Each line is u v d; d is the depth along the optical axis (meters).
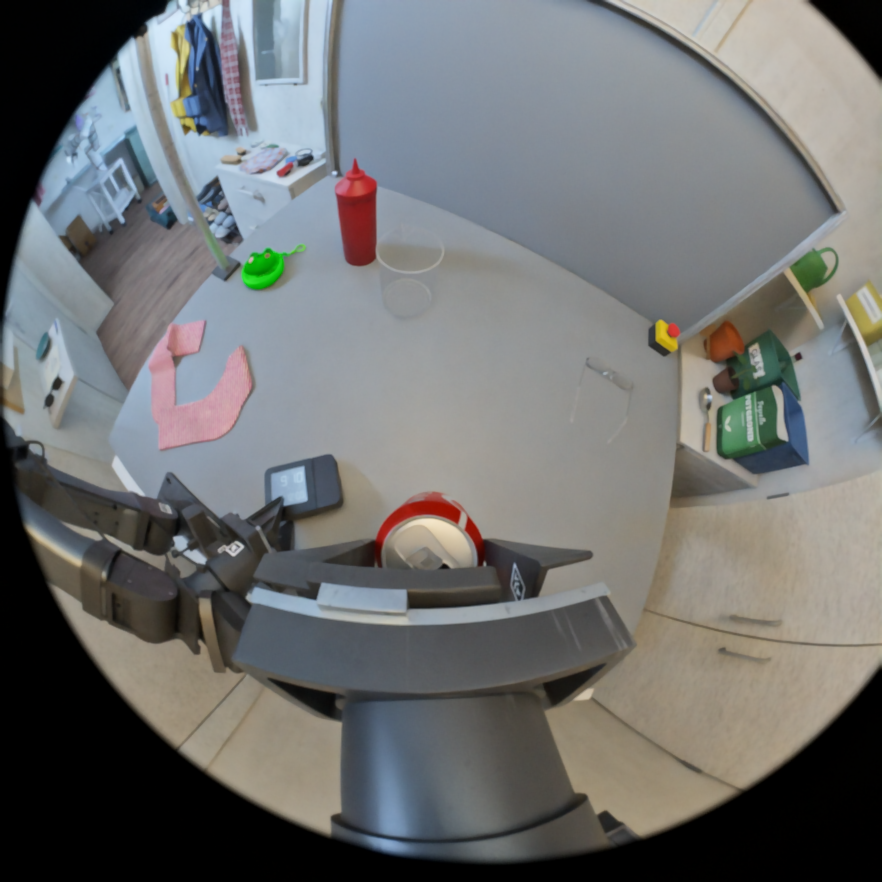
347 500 0.378
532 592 0.075
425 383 0.491
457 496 0.430
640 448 0.565
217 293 0.424
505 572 0.106
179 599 0.097
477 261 0.643
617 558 0.450
